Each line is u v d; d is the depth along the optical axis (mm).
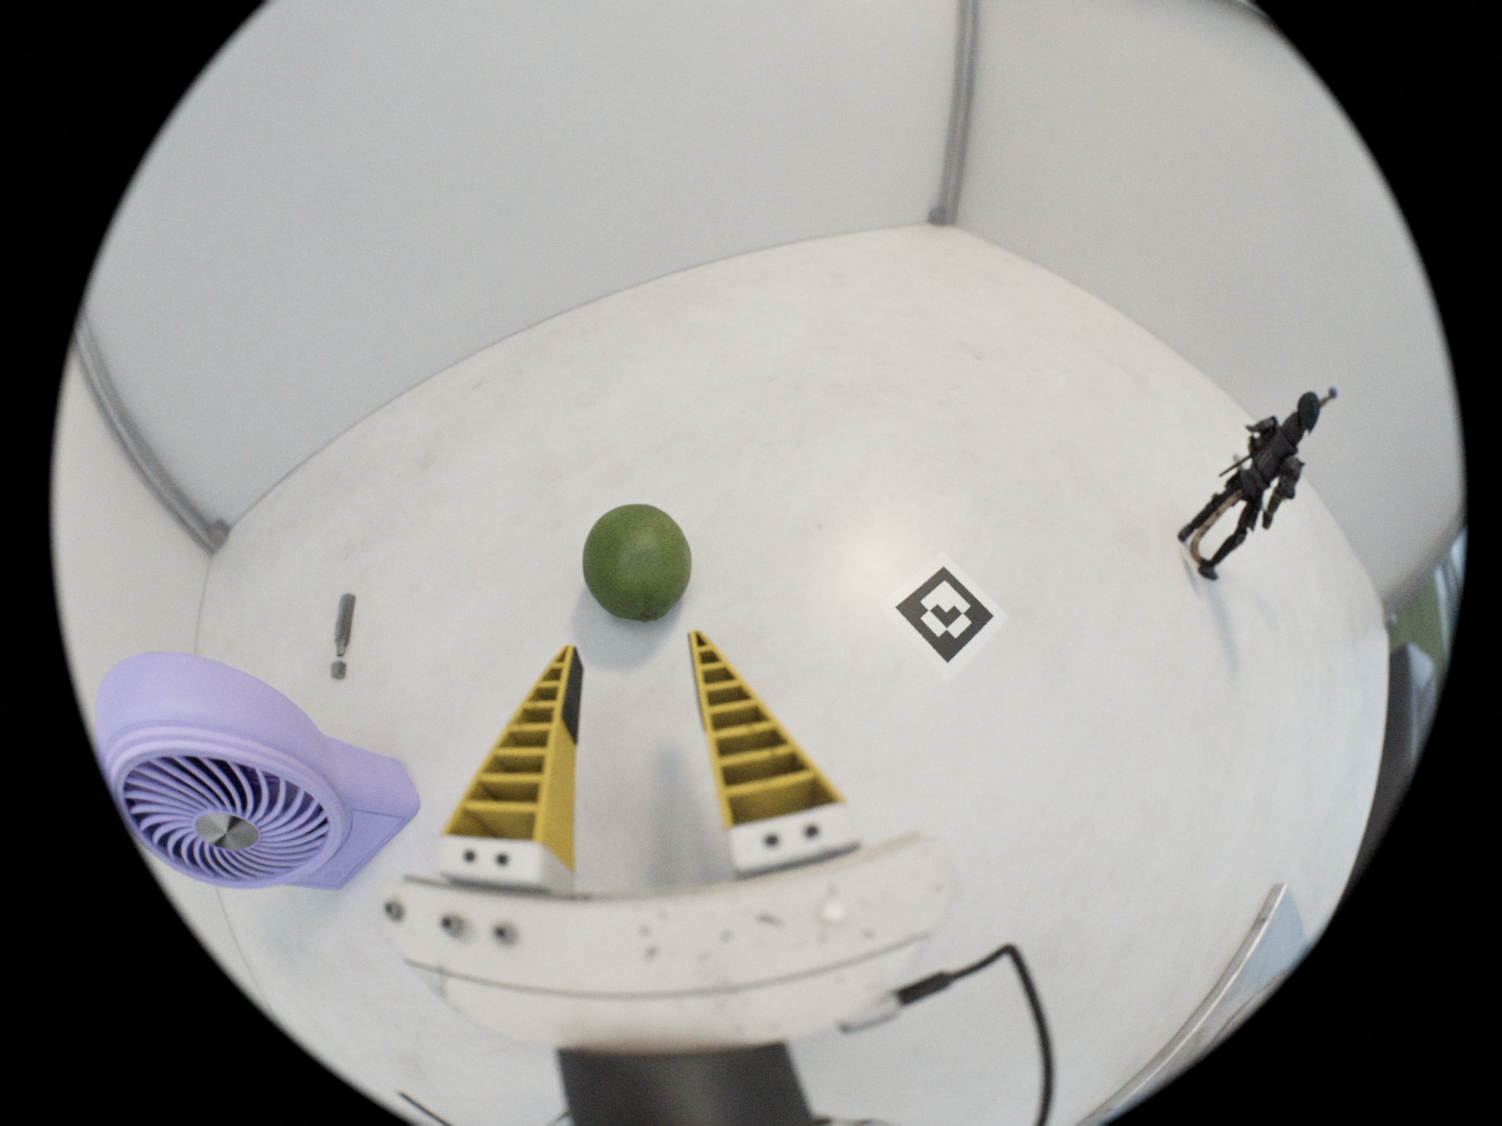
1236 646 197
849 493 308
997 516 291
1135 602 237
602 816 180
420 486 329
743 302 497
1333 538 232
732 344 435
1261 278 270
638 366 417
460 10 148
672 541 228
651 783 193
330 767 112
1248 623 205
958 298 515
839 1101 60
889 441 340
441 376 448
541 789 100
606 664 235
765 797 108
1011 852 155
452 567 276
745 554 279
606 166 406
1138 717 187
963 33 407
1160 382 418
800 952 59
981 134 570
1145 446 338
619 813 182
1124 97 289
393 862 139
